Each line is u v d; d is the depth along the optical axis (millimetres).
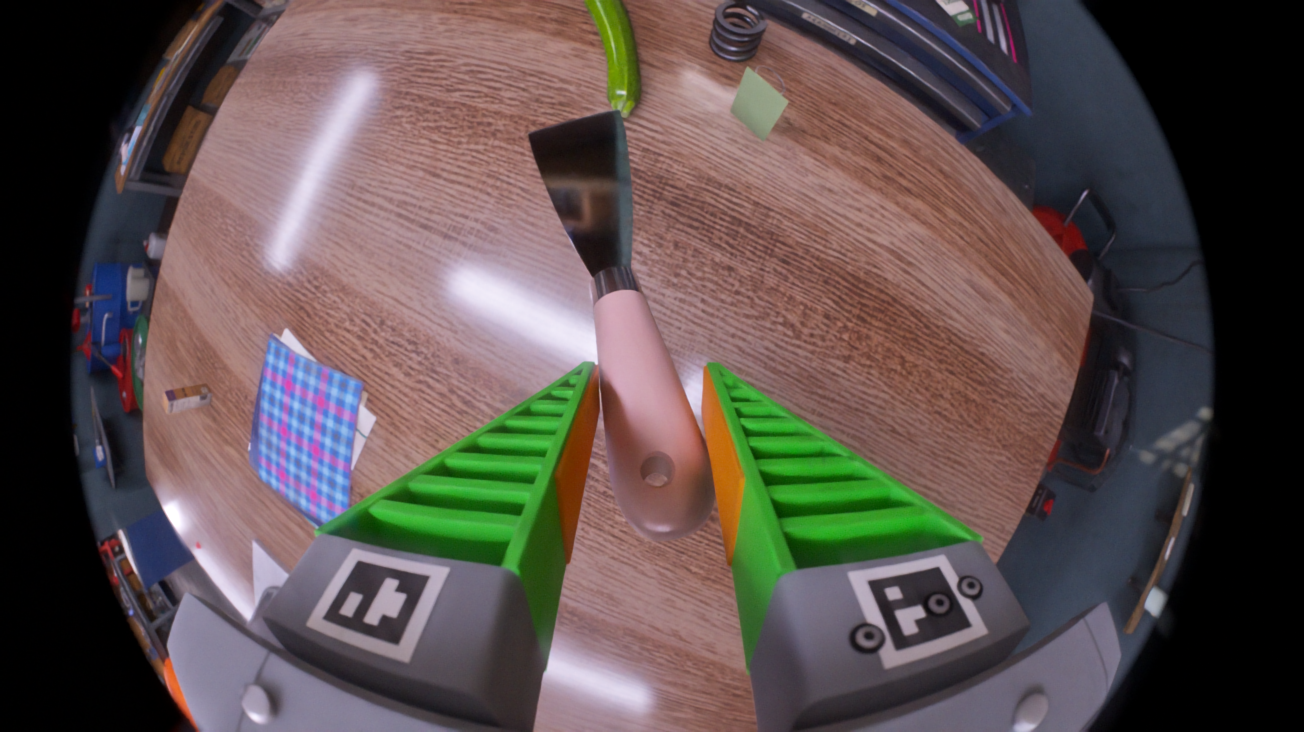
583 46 441
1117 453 612
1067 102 529
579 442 111
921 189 447
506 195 458
